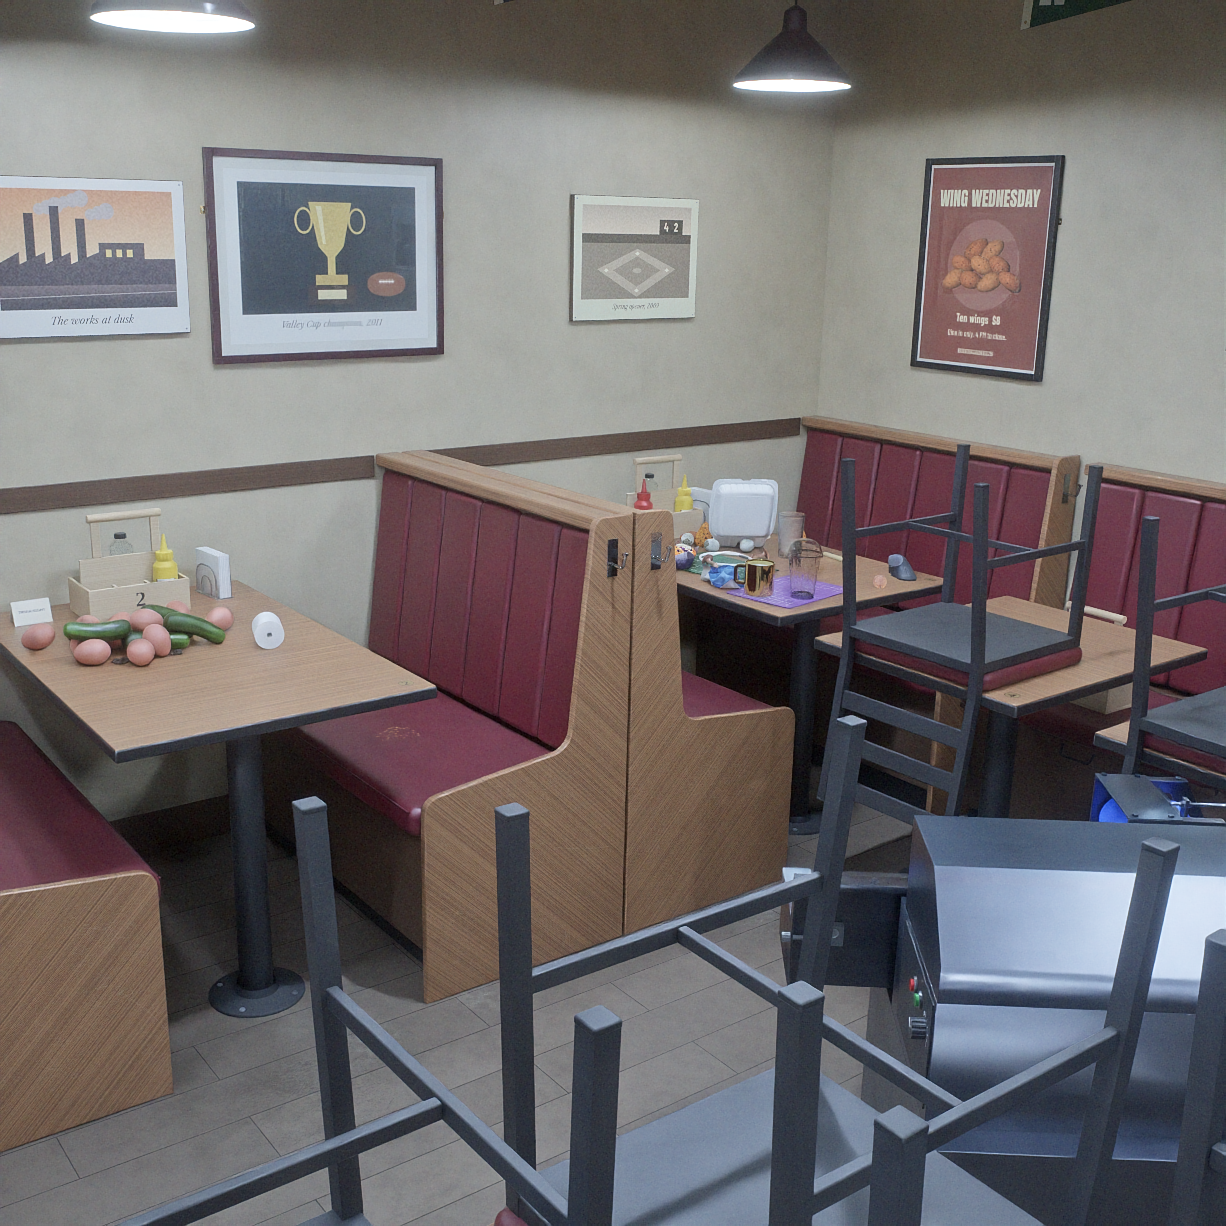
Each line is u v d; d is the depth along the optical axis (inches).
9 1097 102.52
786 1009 37.16
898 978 84.30
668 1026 121.89
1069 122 160.48
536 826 127.34
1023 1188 73.19
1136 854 76.75
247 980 123.85
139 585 135.82
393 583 156.87
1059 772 149.34
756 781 143.86
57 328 133.92
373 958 132.05
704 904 143.39
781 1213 38.90
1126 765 107.62
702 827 140.58
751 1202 52.34
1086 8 156.40
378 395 157.14
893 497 185.44
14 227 129.50
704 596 151.10
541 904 129.88
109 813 149.16
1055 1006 72.41
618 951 52.79
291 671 121.41
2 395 132.97
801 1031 36.93
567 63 161.98
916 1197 32.14
